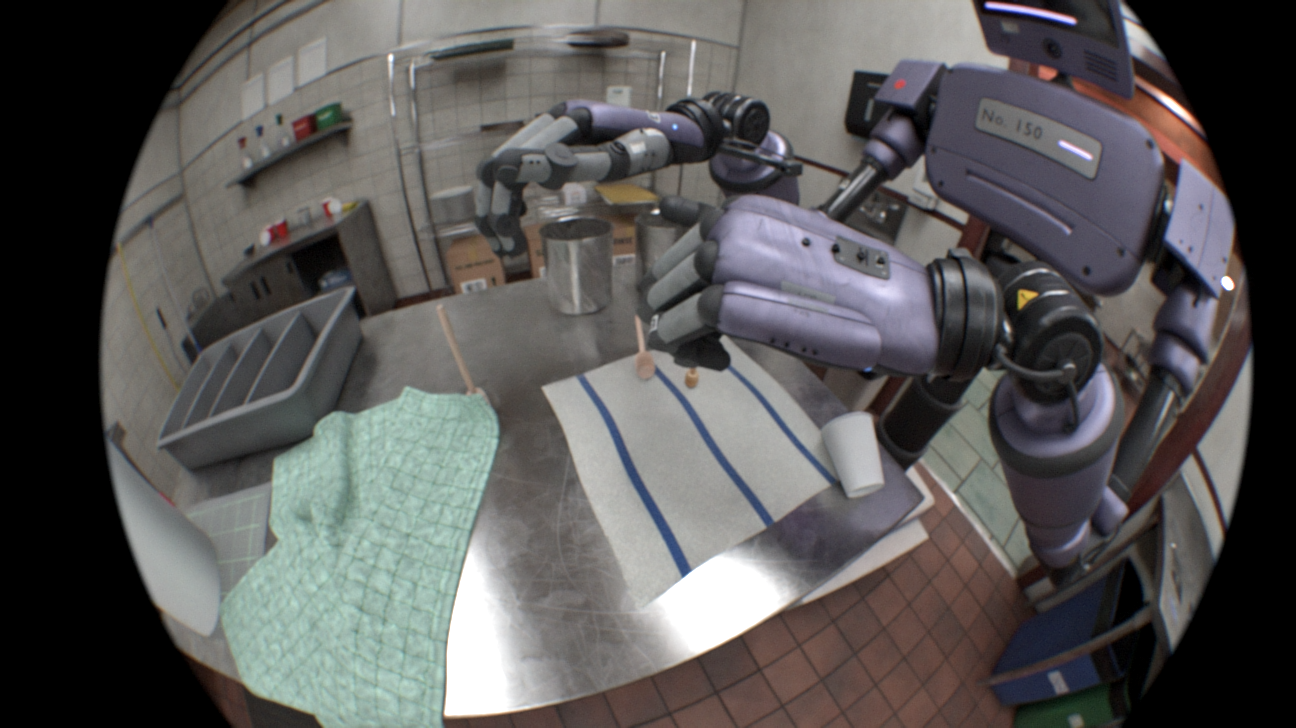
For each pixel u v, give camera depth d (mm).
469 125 1506
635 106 1868
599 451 370
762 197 236
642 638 226
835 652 802
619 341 527
